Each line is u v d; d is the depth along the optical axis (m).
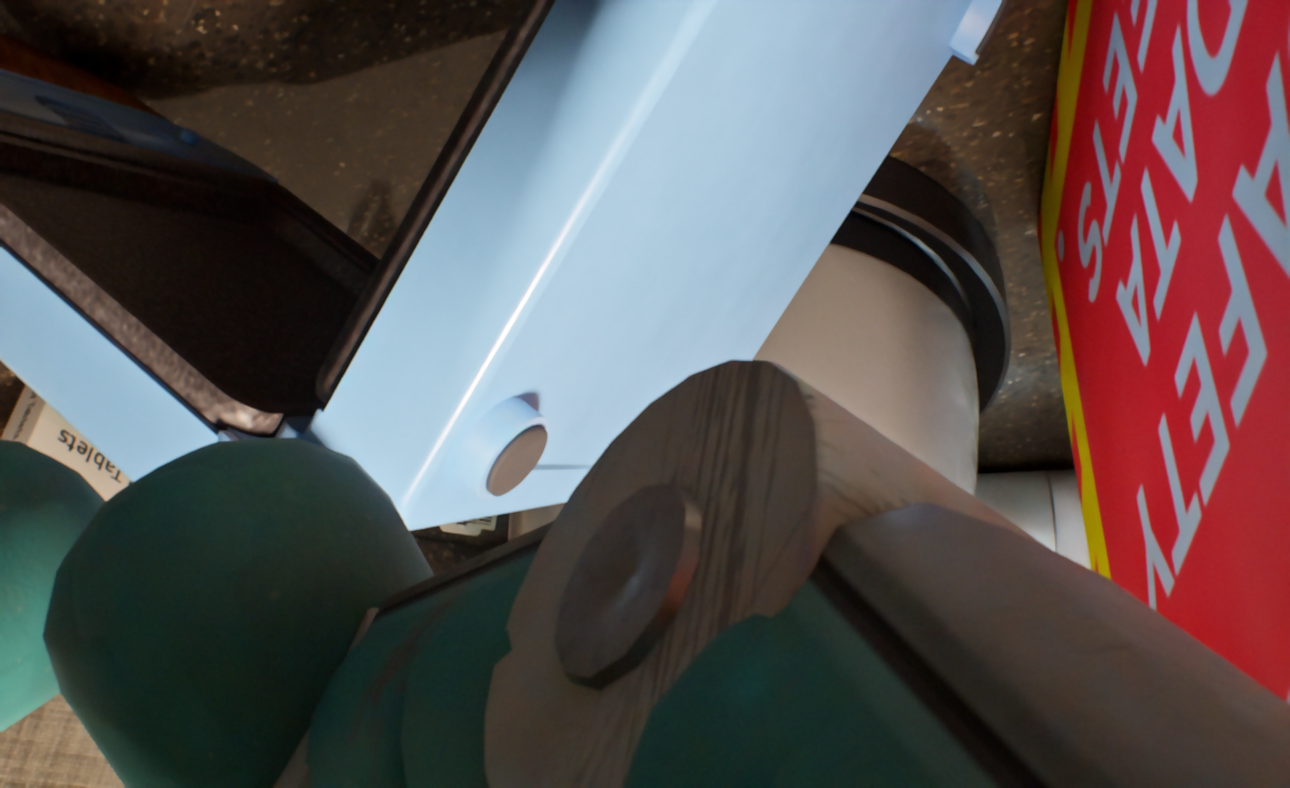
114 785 0.515
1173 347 0.219
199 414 0.204
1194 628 0.213
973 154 0.358
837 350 0.330
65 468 0.088
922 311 0.353
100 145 0.291
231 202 0.327
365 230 0.406
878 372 0.332
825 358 0.327
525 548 0.051
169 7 0.336
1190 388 0.209
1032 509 0.462
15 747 0.518
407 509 0.191
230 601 0.059
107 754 0.064
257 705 0.060
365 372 0.189
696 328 0.250
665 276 0.218
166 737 0.060
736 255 0.242
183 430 0.203
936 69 0.276
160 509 0.061
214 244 0.300
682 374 0.261
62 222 0.255
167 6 0.336
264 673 0.060
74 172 0.278
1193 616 0.213
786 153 0.230
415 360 0.186
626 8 0.172
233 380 0.233
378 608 0.064
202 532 0.060
